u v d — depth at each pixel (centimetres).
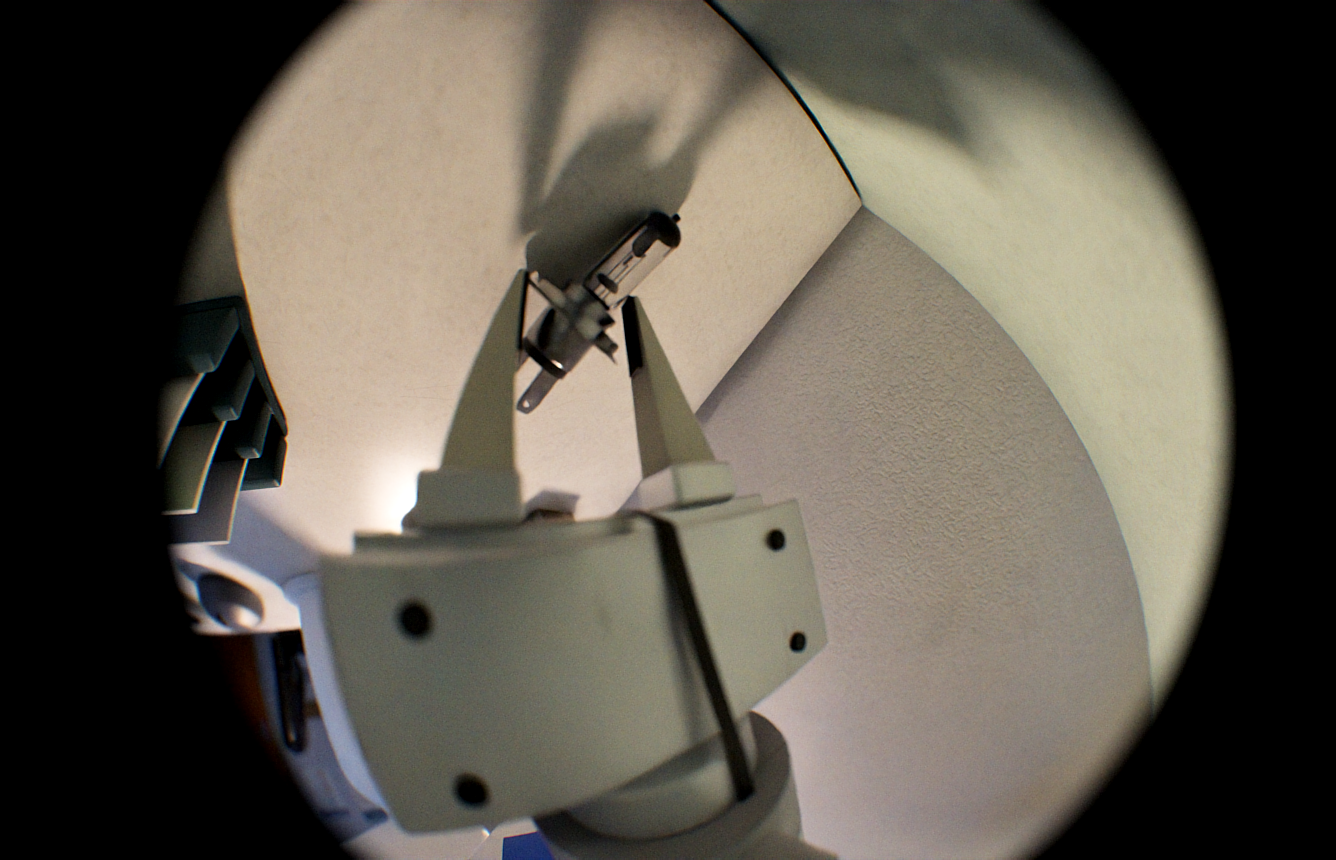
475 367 6.4
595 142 7.1
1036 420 10.5
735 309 17.9
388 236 5.4
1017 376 11.2
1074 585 7.8
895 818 11.9
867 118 6.7
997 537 12.1
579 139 6.8
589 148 7.2
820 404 20.3
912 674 14.9
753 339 23.6
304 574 10.5
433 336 9.0
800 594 8.3
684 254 12.8
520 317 7.9
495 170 6.2
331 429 7.8
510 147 5.9
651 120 7.2
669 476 8.7
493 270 8.8
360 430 9.1
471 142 5.1
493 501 5.4
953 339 13.7
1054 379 8.7
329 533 10.8
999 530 12.0
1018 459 11.3
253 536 5.5
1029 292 6.8
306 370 5.6
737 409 25.2
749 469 24.8
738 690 5.9
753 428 24.3
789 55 5.7
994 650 11.0
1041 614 9.1
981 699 10.7
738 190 11.1
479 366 6.5
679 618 5.9
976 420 13.2
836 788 17.4
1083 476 8.2
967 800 7.8
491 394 6.4
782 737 5.9
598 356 15.3
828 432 20.0
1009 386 11.6
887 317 16.5
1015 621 10.4
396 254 6.0
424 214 5.8
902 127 5.8
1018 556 11.0
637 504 36.2
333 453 8.5
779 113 8.5
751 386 24.1
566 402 16.6
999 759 7.7
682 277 13.9
